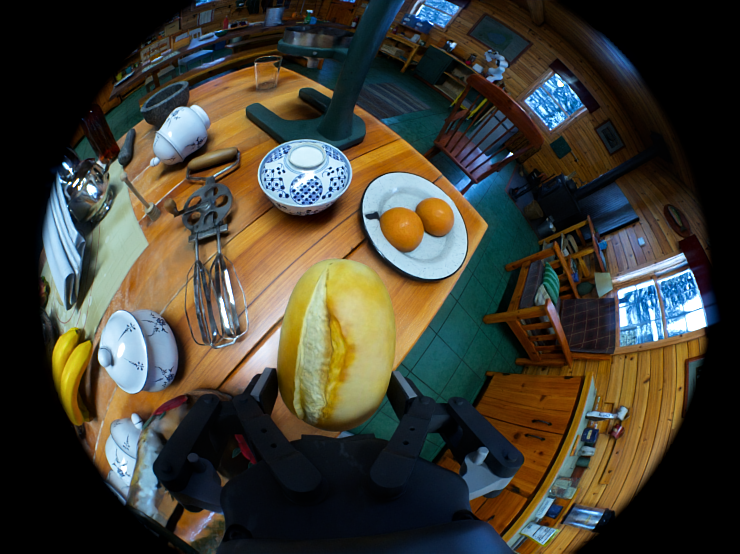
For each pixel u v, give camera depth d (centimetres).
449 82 255.1
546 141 226.0
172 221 19.4
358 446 6.3
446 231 32.7
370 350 10.4
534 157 267.2
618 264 112.7
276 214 25.7
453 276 33.8
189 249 20.1
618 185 141.2
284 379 11.1
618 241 121.8
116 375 6.2
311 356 10.2
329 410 10.1
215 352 19.0
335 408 10.1
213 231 20.1
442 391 125.8
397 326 28.1
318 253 26.7
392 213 28.4
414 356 124.7
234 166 23.5
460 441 7.5
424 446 110.9
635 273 86.3
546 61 104.7
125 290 14.2
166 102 13.3
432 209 31.0
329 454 5.7
